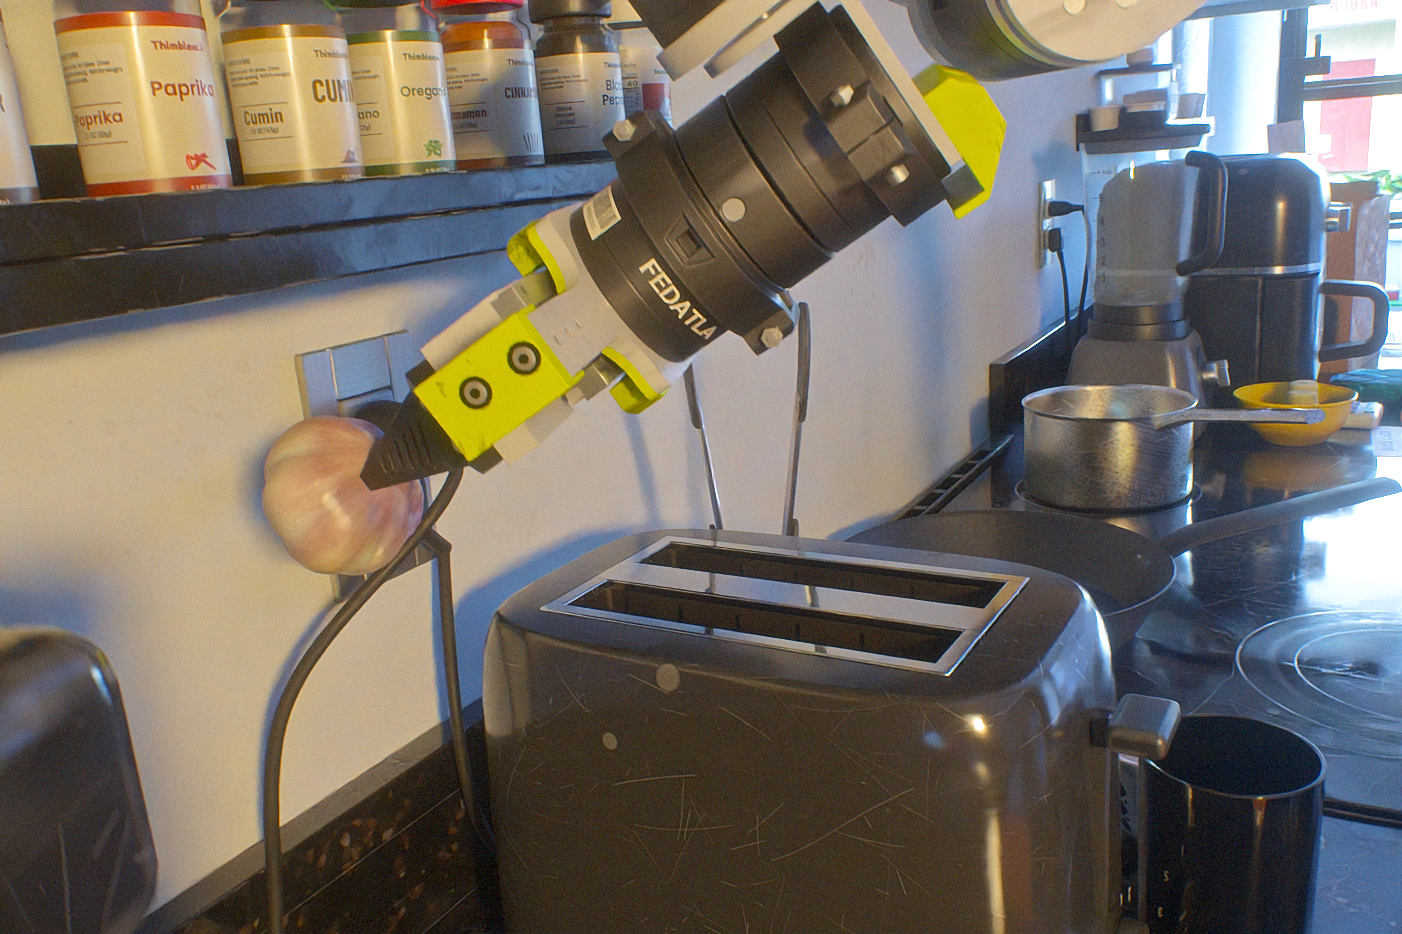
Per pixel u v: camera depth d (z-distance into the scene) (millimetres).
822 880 432
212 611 493
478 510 637
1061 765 417
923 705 405
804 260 333
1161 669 823
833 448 1055
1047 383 1644
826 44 306
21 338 416
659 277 330
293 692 479
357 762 571
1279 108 3127
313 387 525
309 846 518
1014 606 476
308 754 543
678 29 310
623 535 764
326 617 548
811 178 316
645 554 571
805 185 317
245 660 509
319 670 546
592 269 334
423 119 481
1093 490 1162
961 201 328
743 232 323
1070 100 1749
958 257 1333
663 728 455
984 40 326
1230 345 1493
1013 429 1502
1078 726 434
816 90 306
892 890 419
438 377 280
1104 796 453
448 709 626
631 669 460
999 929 413
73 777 122
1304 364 1463
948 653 436
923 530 1029
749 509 918
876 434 1145
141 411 458
